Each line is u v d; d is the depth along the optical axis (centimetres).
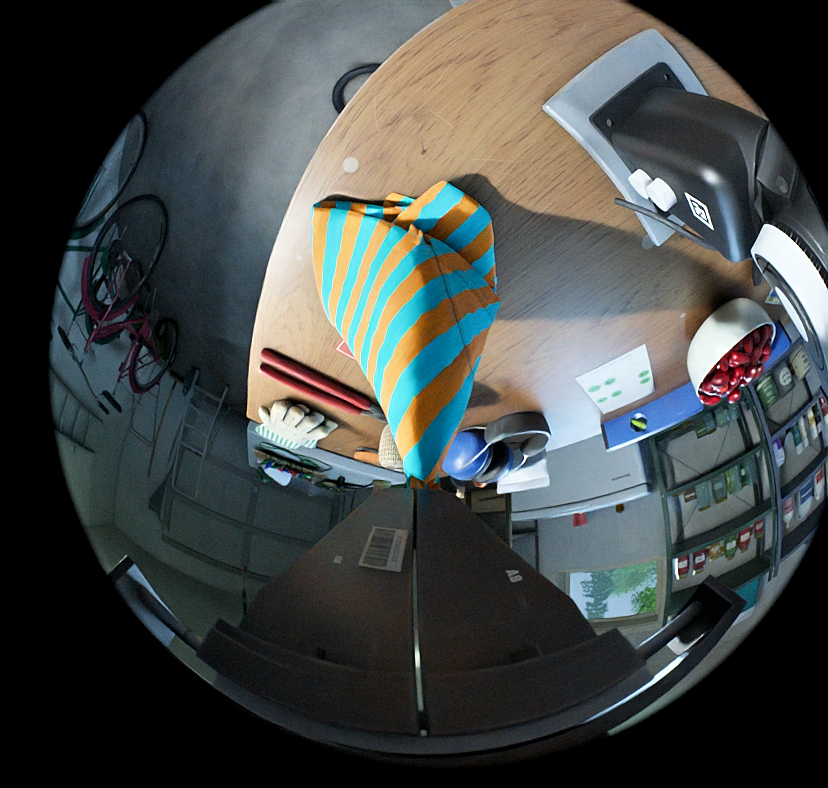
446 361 10.7
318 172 11.6
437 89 7.9
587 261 16.6
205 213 62.1
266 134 44.9
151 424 141.8
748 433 77.3
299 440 45.9
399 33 23.3
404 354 10.5
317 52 23.1
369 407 34.4
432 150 11.1
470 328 12.9
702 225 6.2
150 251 62.5
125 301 45.4
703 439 109.3
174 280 86.3
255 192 63.1
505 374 28.9
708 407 92.6
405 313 11.3
